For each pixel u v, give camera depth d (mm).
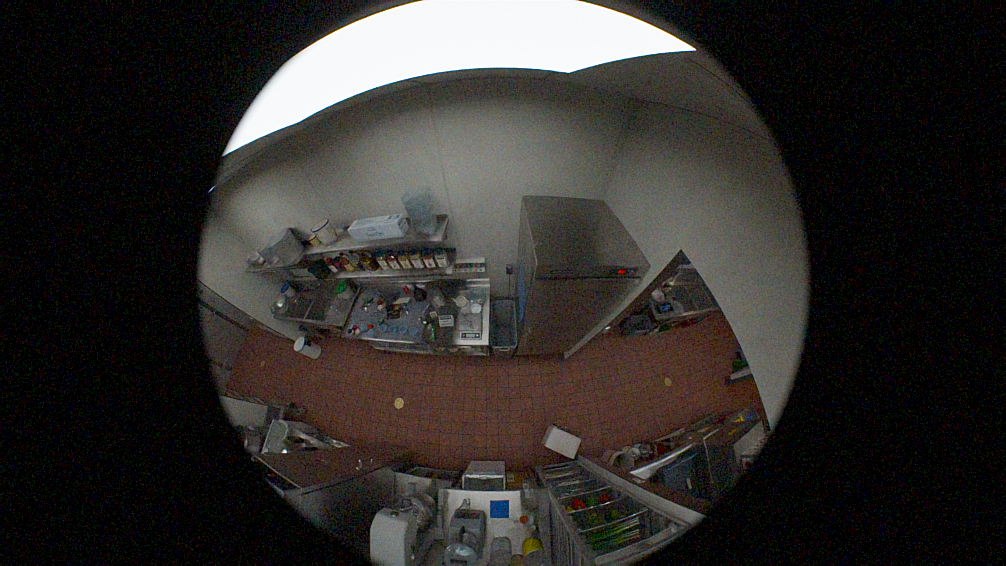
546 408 2032
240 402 910
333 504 465
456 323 1833
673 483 785
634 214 959
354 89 322
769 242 256
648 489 571
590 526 526
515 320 1998
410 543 487
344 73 180
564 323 1380
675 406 1831
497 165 1094
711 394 1803
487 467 1387
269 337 2309
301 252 1343
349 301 1968
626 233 1015
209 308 1336
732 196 362
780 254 224
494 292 2334
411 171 1076
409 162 1023
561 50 215
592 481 1012
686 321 2515
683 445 980
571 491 979
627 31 95
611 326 1359
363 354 2382
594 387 2159
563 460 1626
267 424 1111
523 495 915
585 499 807
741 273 365
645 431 1707
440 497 1030
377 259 1442
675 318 2004
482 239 1621
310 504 344
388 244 1227
